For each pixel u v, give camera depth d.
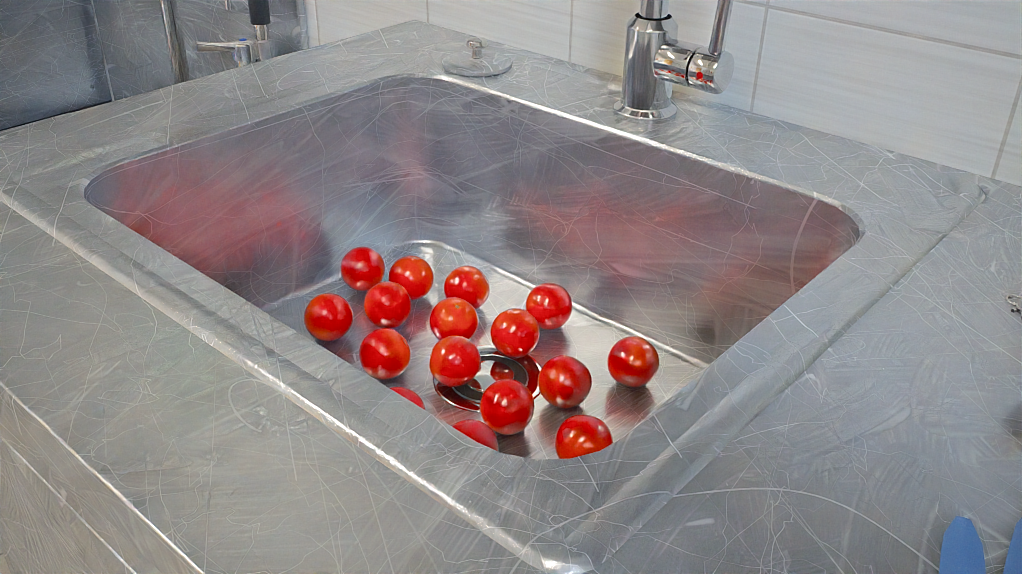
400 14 1.055
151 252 0.577
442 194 0.920
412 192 0.924
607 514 0.388
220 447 0.427
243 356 0.482
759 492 0.405
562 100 0.815
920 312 0.530
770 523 0.389
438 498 0.399
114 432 0.435
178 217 0.747
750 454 0.426
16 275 0.556
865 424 0.445
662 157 0.734
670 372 0.764
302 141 0.817
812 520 0.391
